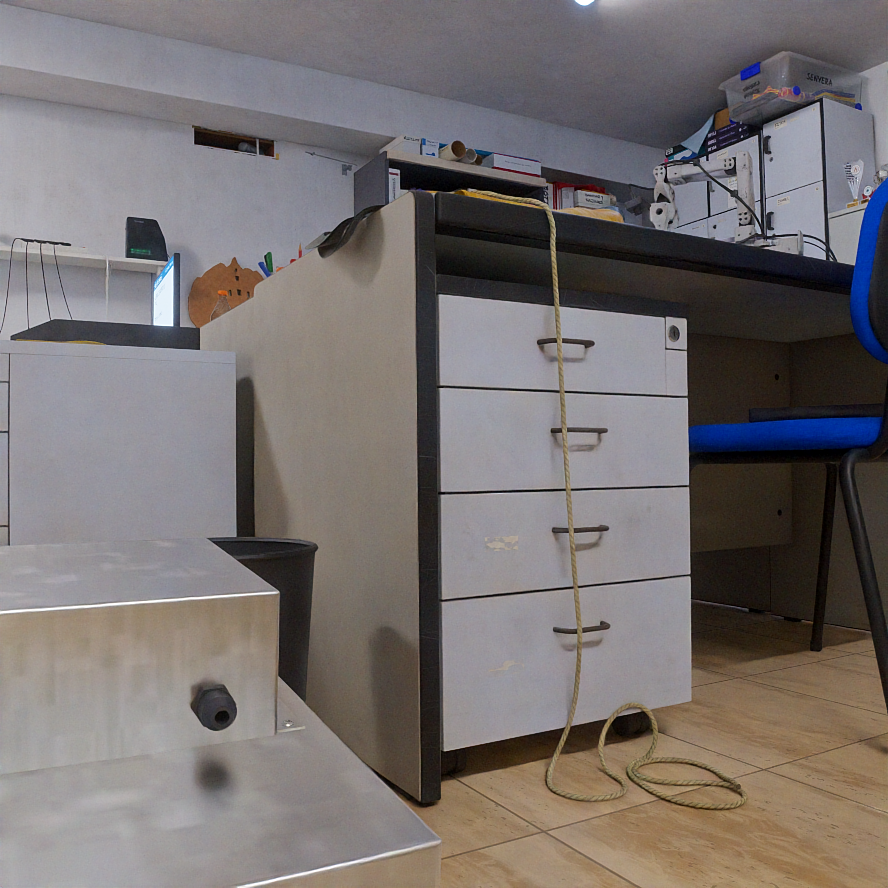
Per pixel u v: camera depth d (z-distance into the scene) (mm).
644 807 1009
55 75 3631
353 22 3771
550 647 1123
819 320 1839
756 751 1197
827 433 1303
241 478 1731
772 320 1837
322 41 3940
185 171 4197
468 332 1073
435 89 4475
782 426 1374
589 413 1165
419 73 4286
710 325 1901
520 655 1099
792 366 2174
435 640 1022
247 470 1696
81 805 414
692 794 1045
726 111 4574
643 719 1277
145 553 599
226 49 3996
